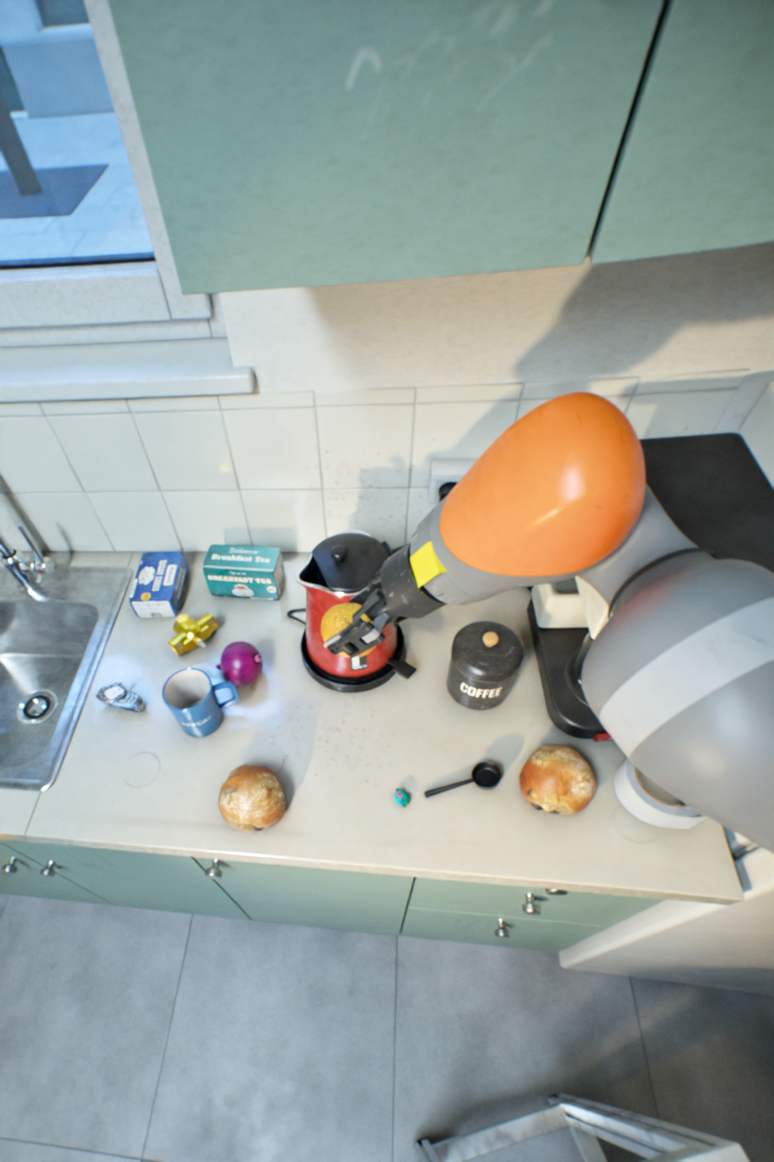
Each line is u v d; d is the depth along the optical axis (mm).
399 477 952
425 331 759
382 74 352
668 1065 1351
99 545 1176
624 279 689
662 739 337
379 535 1066
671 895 733
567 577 466
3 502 1104
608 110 356
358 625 631
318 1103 1377
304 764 874
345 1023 1461
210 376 823
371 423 875
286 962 1554
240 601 1073
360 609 627
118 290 819
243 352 811
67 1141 1393
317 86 359
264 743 902
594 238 413
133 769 901
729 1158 705
